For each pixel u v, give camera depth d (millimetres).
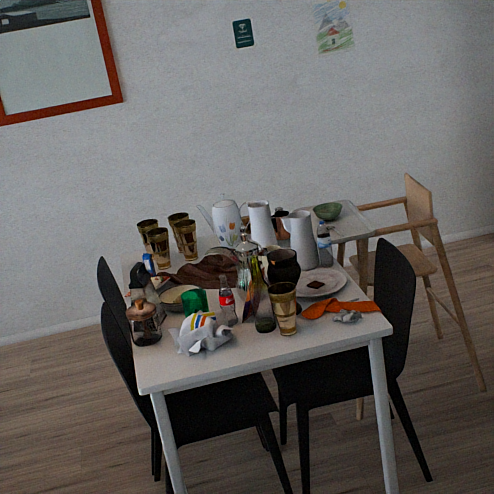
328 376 2853
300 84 4376
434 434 3163
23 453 3501
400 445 3133
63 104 4144
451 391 3418
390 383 2770
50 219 4358
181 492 2560
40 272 4448
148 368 2475
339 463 3090
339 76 4404
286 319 2492
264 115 4396
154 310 2597
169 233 4520
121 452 3390
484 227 4895
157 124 4296
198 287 2869
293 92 4384
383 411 2608
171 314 2810
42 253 4414
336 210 3263
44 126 4183
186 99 4281
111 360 4172
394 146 4610
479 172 4774
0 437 3651
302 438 2779
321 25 4288
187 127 4334
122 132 4274
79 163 4285
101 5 4016
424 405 3355
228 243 3212
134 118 4261
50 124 4186
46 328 4556
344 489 2946
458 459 3000
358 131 4535
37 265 4431
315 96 4416
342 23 4307
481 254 4656
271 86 4348
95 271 4510
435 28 4419
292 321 2503
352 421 3331
